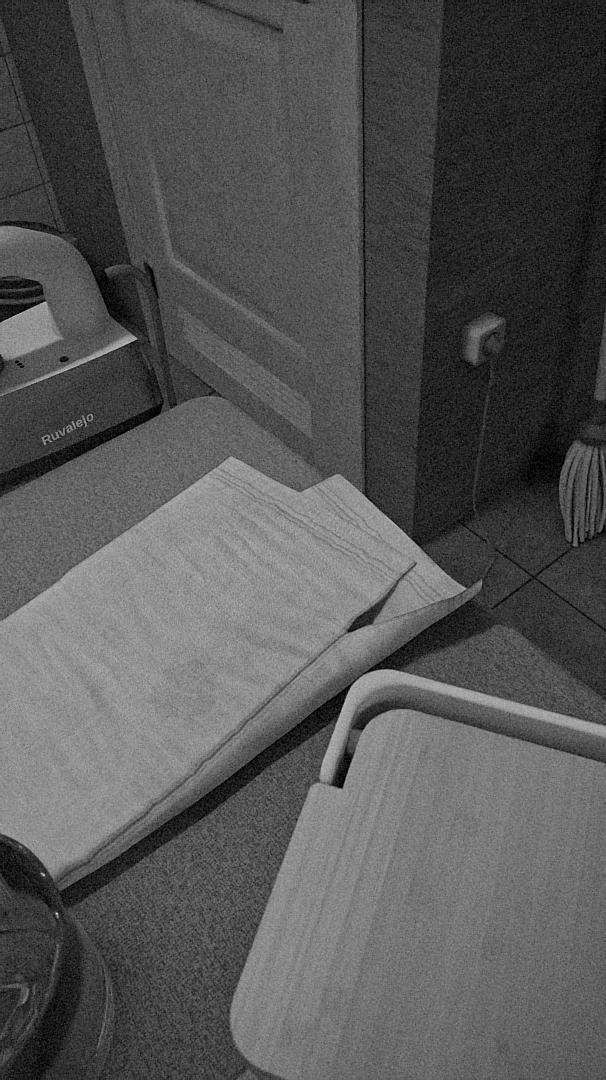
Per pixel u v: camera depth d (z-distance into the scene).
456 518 1.660
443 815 0.243
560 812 0.242
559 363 1.565
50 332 0.557
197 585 0.452
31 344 0.548
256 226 1.469
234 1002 0.214
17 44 1.882
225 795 0.374
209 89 1.371
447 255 1.171
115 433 0.564
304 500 0.491
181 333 1.977
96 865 0.346
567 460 1.533
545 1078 0.199
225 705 0.389
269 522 0.480
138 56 1.512
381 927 0.224
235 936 0.334
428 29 0.953
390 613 0.434
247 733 0.376
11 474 0.537
